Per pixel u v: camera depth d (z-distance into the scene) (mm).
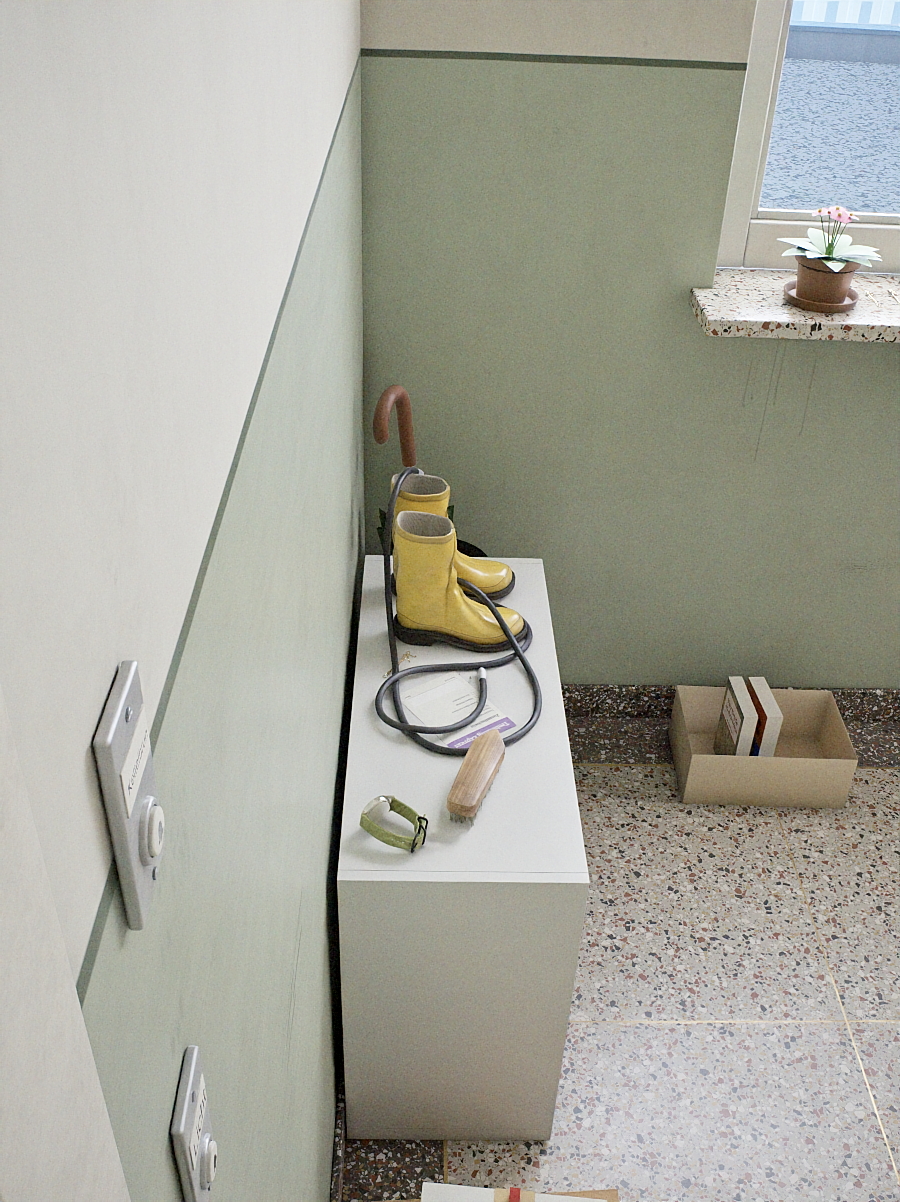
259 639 751
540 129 1818
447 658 1726
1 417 277
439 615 1721
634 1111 1731
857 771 2375
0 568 279
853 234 2027
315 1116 1270
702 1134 1702
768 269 2062
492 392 2073
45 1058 305
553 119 1809
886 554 2279
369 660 1716
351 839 1418
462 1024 1525
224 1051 632
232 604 637
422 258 1933
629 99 1793
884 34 9749
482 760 1483
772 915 2054
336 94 1296
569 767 1538
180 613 496
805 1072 1793
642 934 2011
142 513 424
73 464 337
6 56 272
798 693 2388
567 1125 1709
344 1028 1527
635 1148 1681
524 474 2168
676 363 2046
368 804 1414
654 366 2048
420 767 1529
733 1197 1623
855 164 6736
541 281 1958
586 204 1885
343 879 1364
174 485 479
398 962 1451
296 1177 1057
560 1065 1581
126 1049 411
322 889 1324
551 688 1675
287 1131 972
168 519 468
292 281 899
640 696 2460
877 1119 1728
